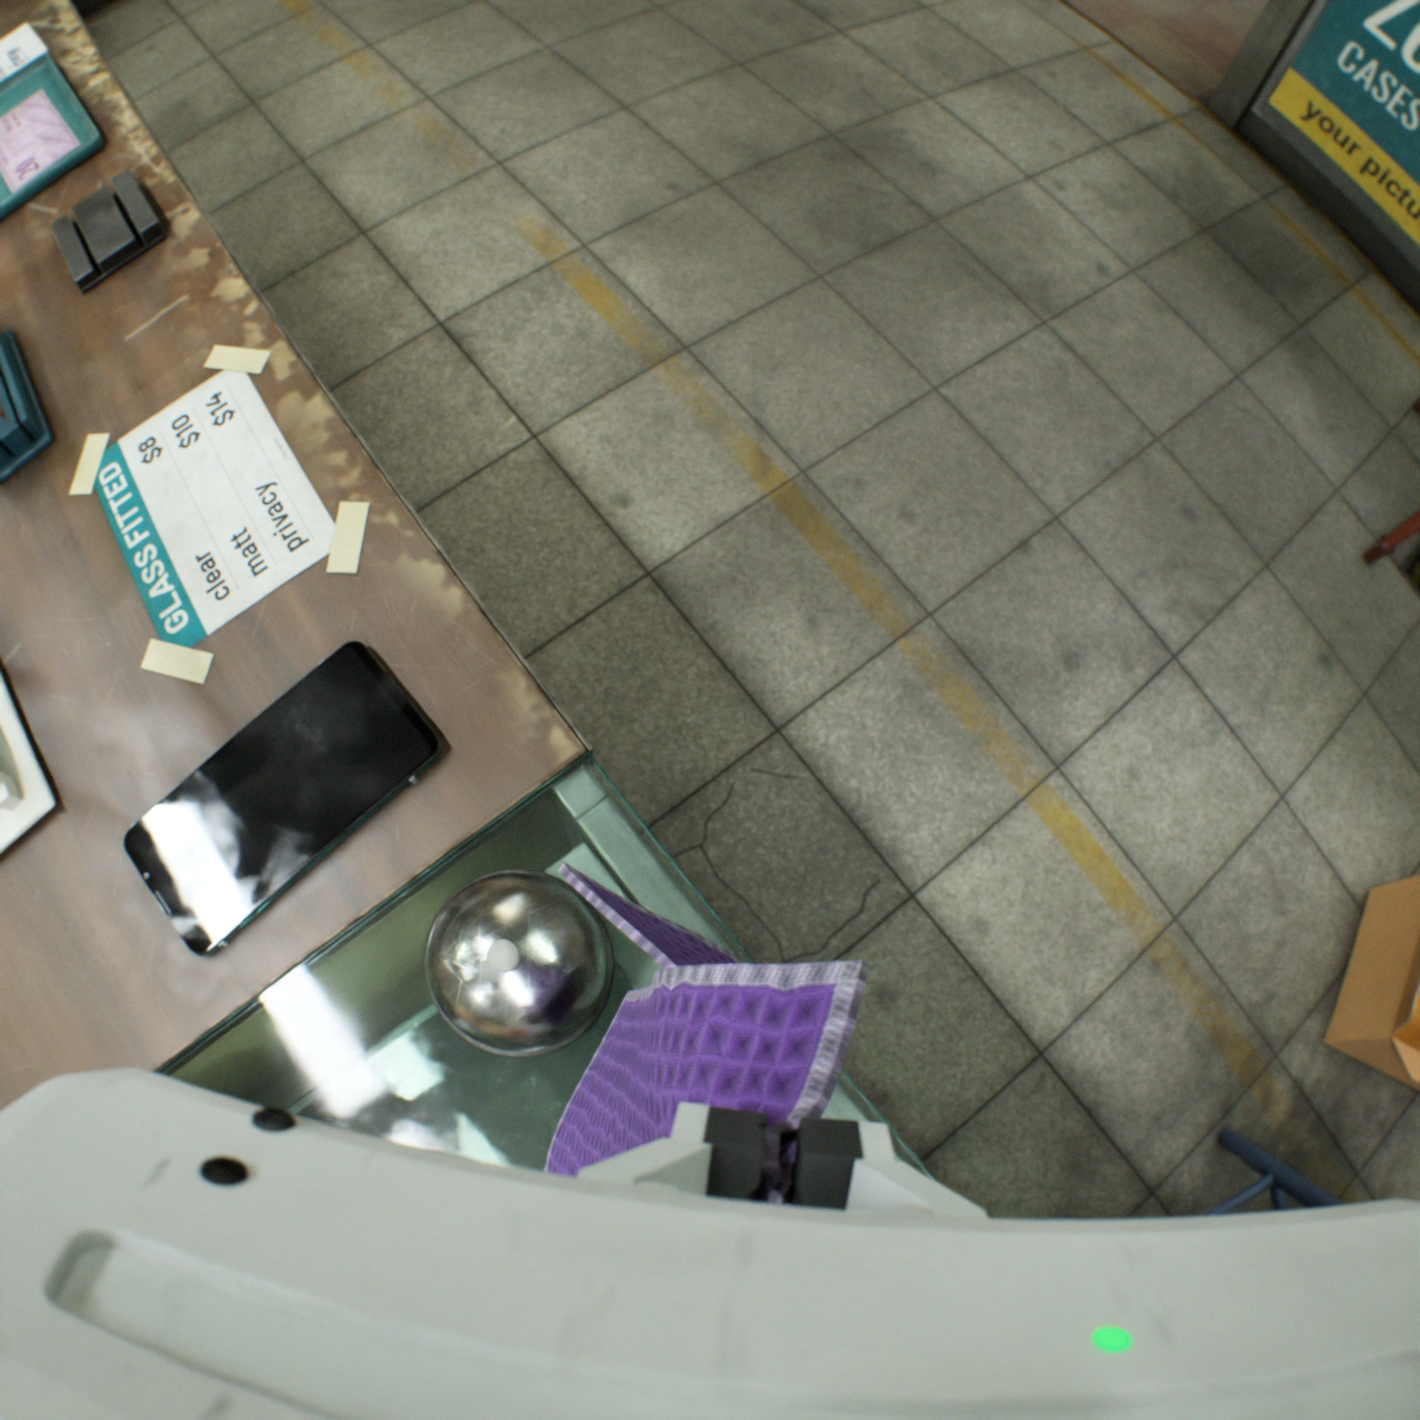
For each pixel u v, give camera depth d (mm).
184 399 505
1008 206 1814
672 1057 204
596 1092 330
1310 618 1600
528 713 472
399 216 1671
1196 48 2143
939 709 1479
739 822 1403
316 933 432
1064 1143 1307
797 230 1732
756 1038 186
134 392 505
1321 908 1444
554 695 1431
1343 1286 88
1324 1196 1002
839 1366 80
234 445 499
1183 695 1527
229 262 537
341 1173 103
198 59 1805
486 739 467
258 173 1690
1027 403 1662
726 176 1761
